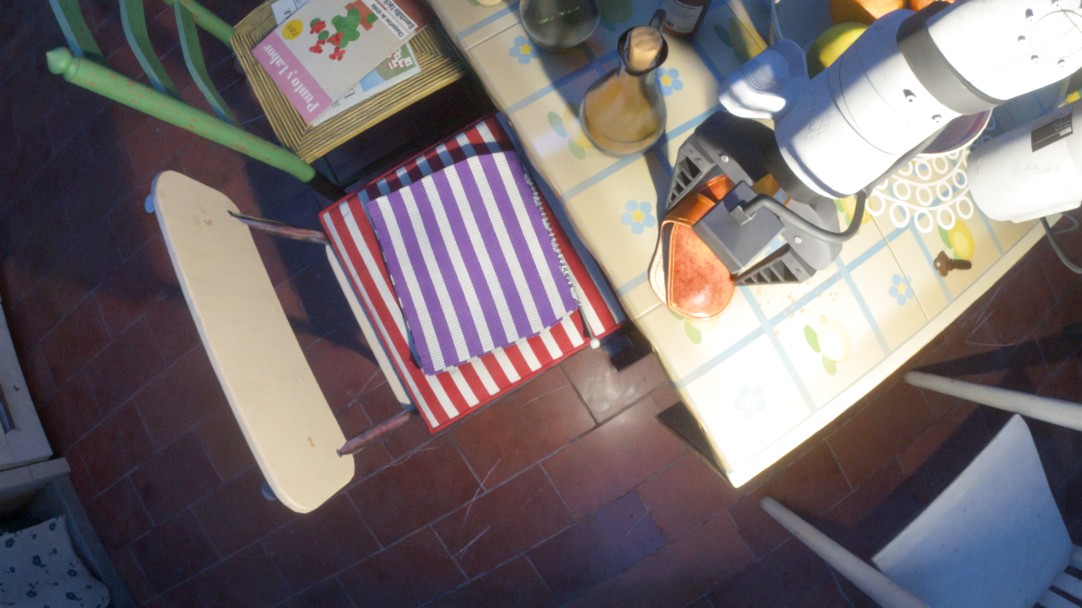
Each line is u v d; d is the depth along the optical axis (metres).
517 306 0.713
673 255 0.456
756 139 0.343
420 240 0.725
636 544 1.183
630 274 0.468
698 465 1.195
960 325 1.215
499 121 0.753
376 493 1.191
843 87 0.254
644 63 0.331
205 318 0.403
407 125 1.245
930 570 0.772
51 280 1.225
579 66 0.481
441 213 0.725
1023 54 0.163
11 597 0.810
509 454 1.197
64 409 1.200
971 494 0.775
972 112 0.212
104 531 1.178
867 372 0.463
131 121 1.252
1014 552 0.777
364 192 0.750
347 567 1.180
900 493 1.187
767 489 1.191
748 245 0.310
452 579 1.178
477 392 0.729
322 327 1.215
